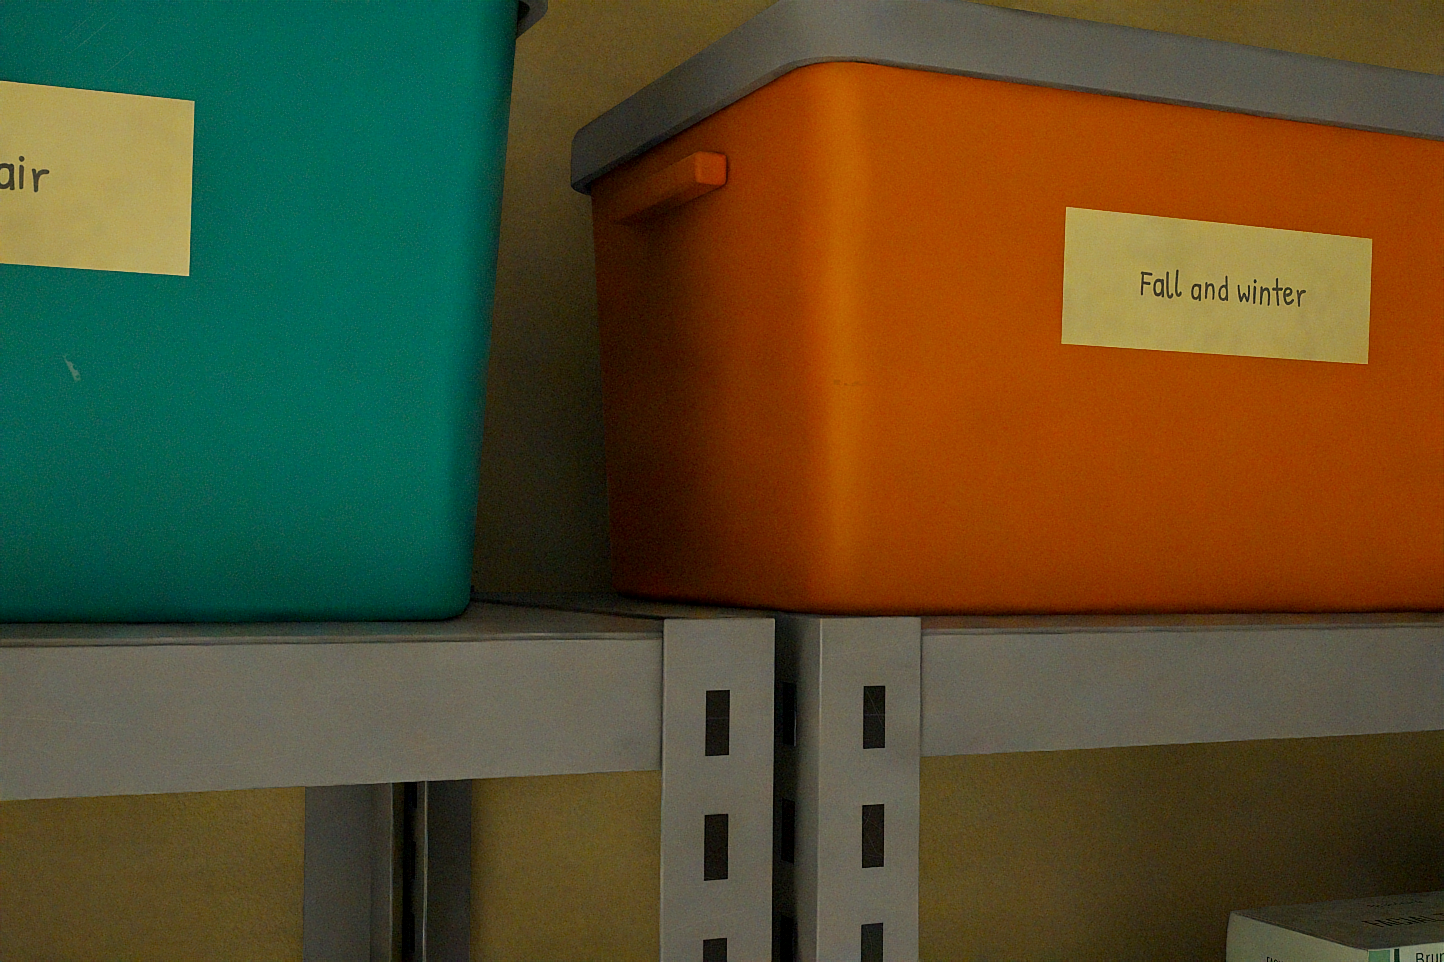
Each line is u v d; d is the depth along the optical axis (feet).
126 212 1.827
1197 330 2.462
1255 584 2.517
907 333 2.286
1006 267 2.342
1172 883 4.009
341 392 1.926
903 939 1.906
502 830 3.316
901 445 2.288
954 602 2.326
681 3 3.518
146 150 1.833
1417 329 2.622
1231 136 2.479
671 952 1.787
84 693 1.554
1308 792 4.195
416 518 1.964
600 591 3.414
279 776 1.627
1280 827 4.154
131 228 1.830
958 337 2.316
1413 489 2.628
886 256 2.271
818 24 2.225
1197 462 2.472
